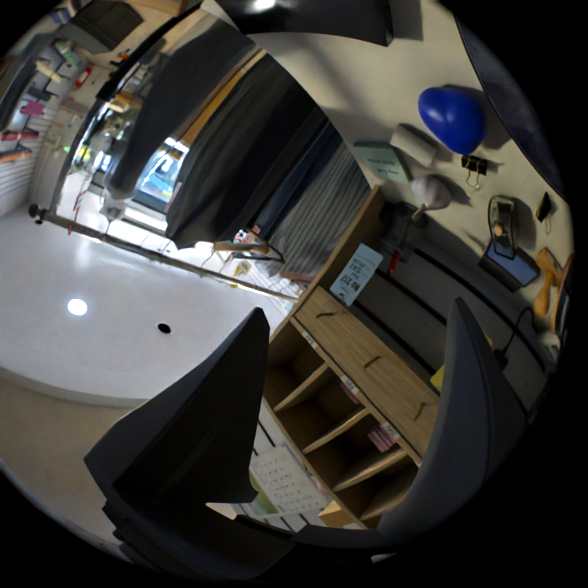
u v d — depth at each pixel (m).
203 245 6.460
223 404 0.054
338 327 0.323
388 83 0.106
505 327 0.153
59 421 0.625
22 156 1.054
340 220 0.579
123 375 1.227
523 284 0.089
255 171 0.302
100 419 0.897
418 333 0.328
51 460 0.311
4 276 0.986
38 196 2.135
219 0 0.059
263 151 0.289
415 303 0.354
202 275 0.658
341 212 0.580
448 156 0.127
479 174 0.100
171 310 2.704
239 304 4.188
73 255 2.169
